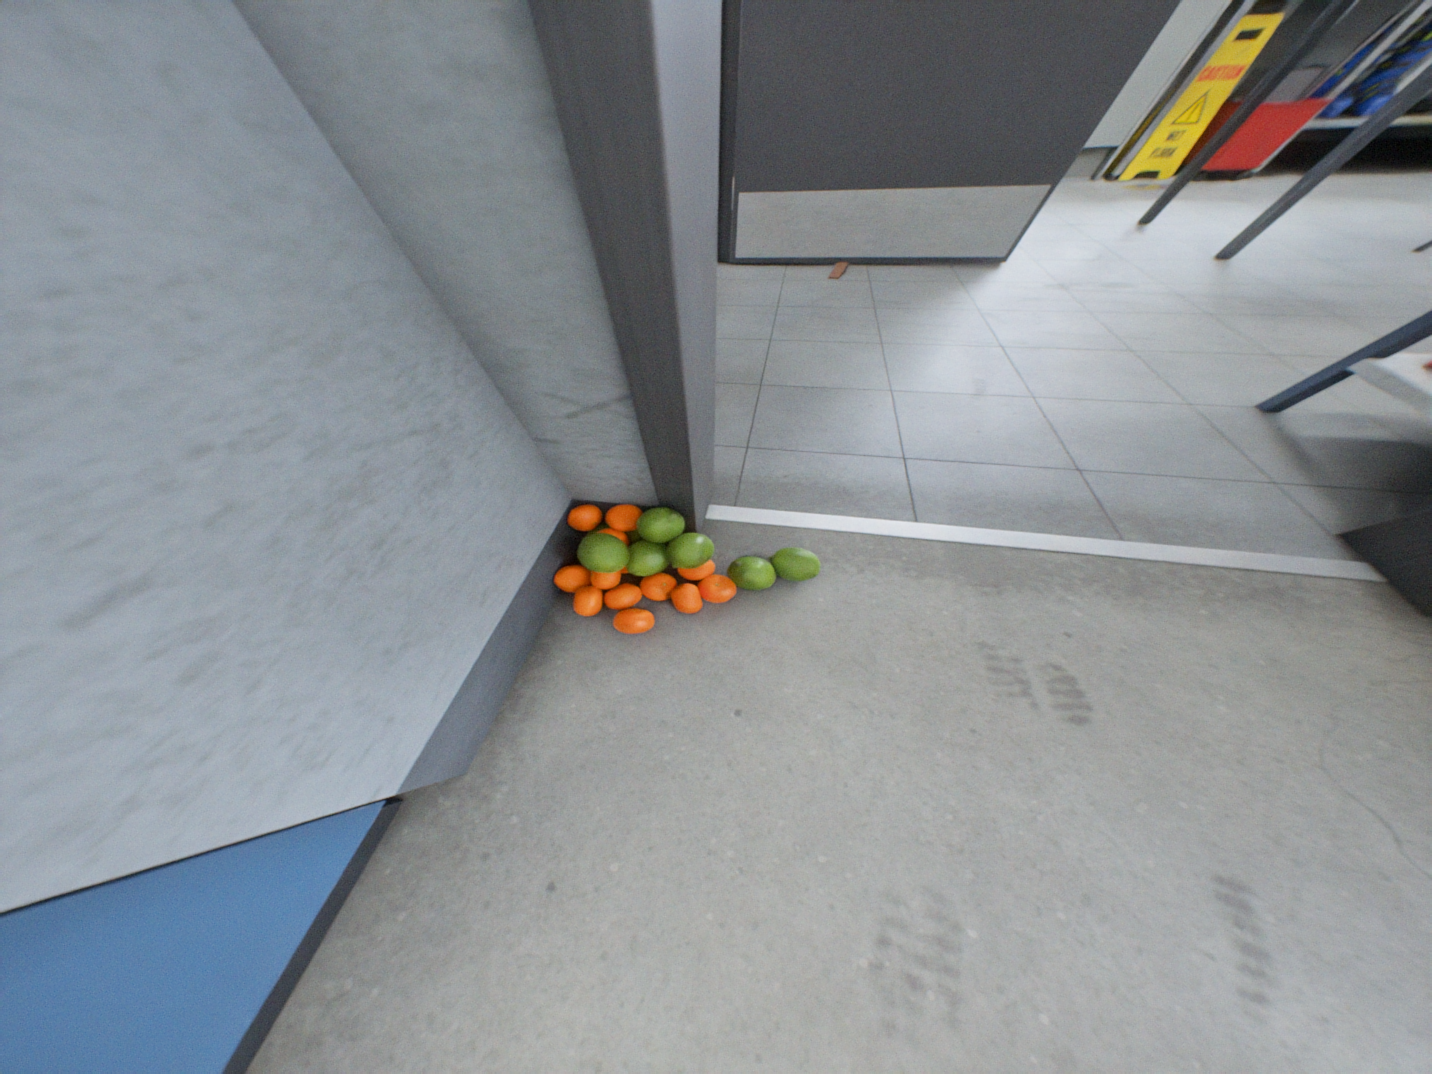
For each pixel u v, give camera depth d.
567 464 0.430
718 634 0.476
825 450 0.697
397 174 0.193
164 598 0.159
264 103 0.161
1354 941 0.293
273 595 0.197
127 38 0.127
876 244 1.277
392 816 0.364
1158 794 0.356
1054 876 0.323
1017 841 0.339
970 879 0.324
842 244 1.290
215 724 0.183
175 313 0.148
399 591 0.271
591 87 0.149
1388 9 1.733
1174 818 0.345
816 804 0.361
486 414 0.324
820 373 0.875
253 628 0.191
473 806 0.371
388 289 0.225
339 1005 0.293
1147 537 0.544
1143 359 0.859
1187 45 1.651
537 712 0.425
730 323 1.072
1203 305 1.026
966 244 1.244
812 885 0.326
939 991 0.286
